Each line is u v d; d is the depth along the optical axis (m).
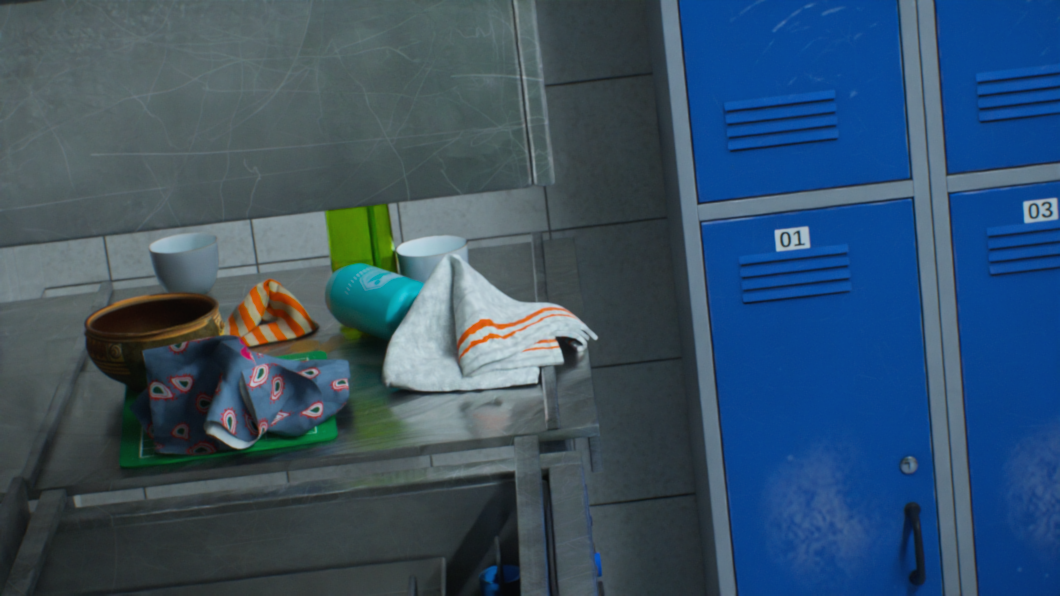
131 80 2.098
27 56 2.091
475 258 3.531
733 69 3.471
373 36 2.094
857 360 3.578
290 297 3.341
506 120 2.114
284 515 2.855
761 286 3.545
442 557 2.863
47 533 2.790
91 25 2.086
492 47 2.098
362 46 2.096
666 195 3.923
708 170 3.505
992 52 3.473
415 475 2.870
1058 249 3.542
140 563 2.866
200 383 2.968
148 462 2.940
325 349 3.246
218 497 2.873
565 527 2.692
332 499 2.857
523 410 2.974
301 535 2.862
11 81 2.096
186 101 2.104
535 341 3.093
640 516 4.109
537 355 3.072
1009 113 3.493
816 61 3.471
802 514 3.633
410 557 2.871
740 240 3.531
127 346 3.106
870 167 3.509
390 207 3.973
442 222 3.981
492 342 3.063
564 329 3.133
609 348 4.038
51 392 3.209
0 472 2.971
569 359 3.116
